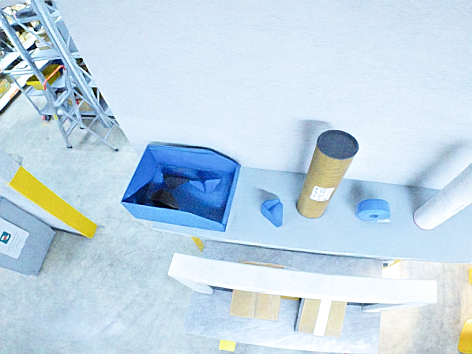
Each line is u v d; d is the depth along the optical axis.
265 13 0.398
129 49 0.500
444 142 0.580
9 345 1.749
